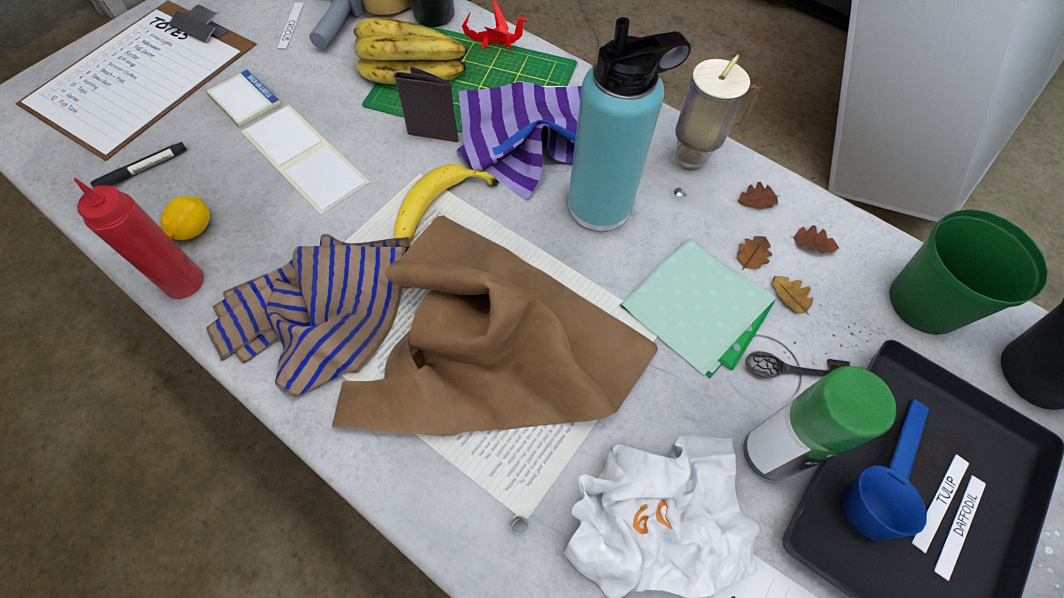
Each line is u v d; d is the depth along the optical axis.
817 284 0.748
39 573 1.227
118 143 0.839
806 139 1.881
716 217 0.797
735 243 0.777
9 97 0.888
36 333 1.499
